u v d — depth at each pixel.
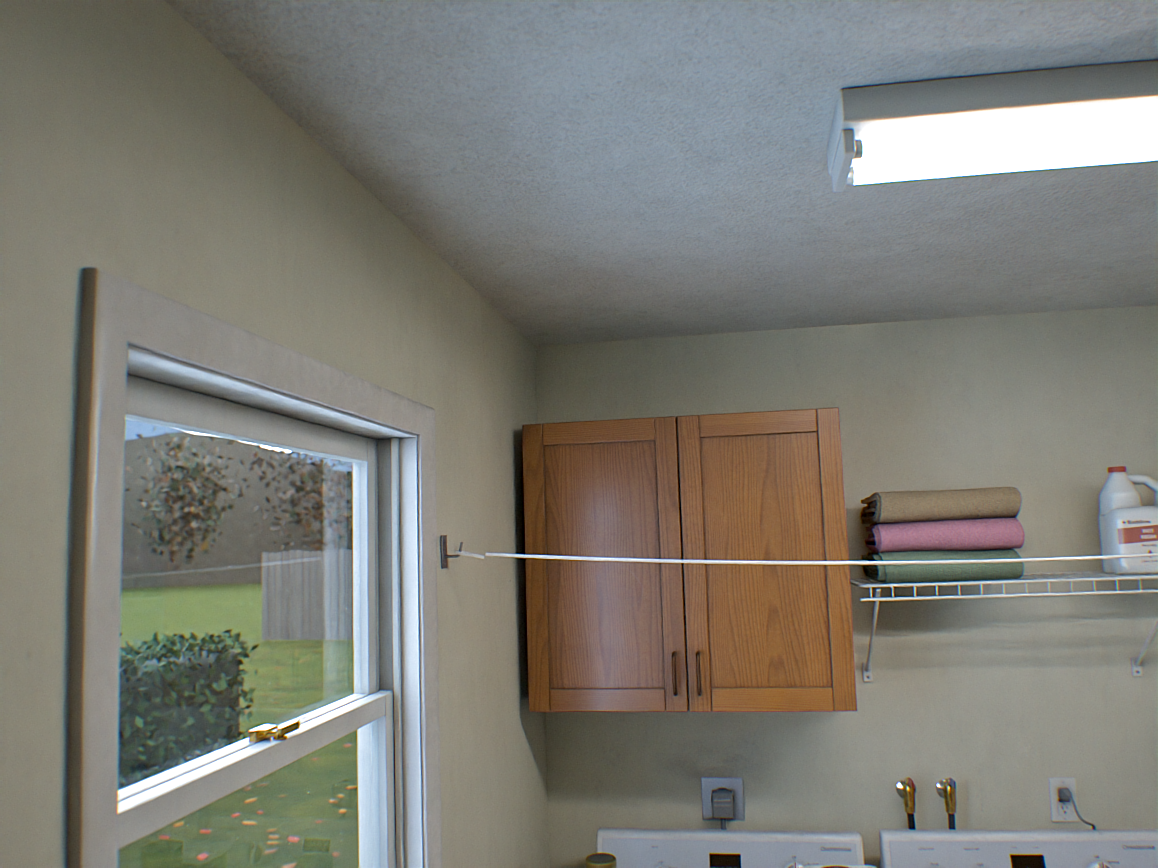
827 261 1.918
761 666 2.141
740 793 2.419
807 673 2.120
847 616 2.111
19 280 0.713
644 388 2.602
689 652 2.168
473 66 1.084
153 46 0.902
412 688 1.571
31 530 0.713
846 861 2.175
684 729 2.470
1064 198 1.572
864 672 2.394
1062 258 1.931
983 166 1.236
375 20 0.978
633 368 2.615
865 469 2.462
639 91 1.159
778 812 2.399
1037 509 2.367
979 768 2.319
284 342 1.153
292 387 1.150
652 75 1.119
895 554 2.163
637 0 0.958
